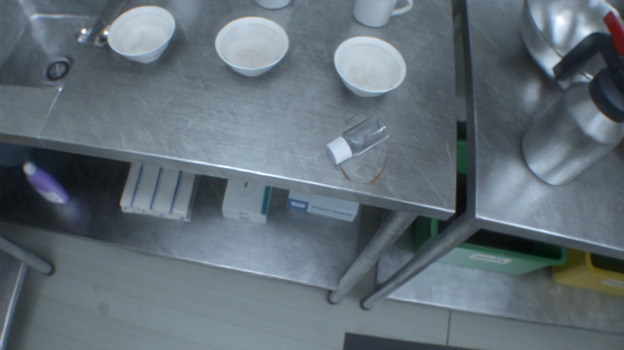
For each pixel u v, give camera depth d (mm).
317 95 634
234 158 594
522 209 588
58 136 597
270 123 614
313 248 1289
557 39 704
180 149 596
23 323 1365
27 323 1366
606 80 438
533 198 595
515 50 693
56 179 1330
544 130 550
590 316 1247
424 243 1188
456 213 1234
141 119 610
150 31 642
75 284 1421
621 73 419
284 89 635
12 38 880
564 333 1426
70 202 1306
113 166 1351
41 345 1345
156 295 1424
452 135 623
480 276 1280
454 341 1410
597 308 1257
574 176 570
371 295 1295
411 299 1250
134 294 1421
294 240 1295
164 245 1274
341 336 1405
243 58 631
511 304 1254
